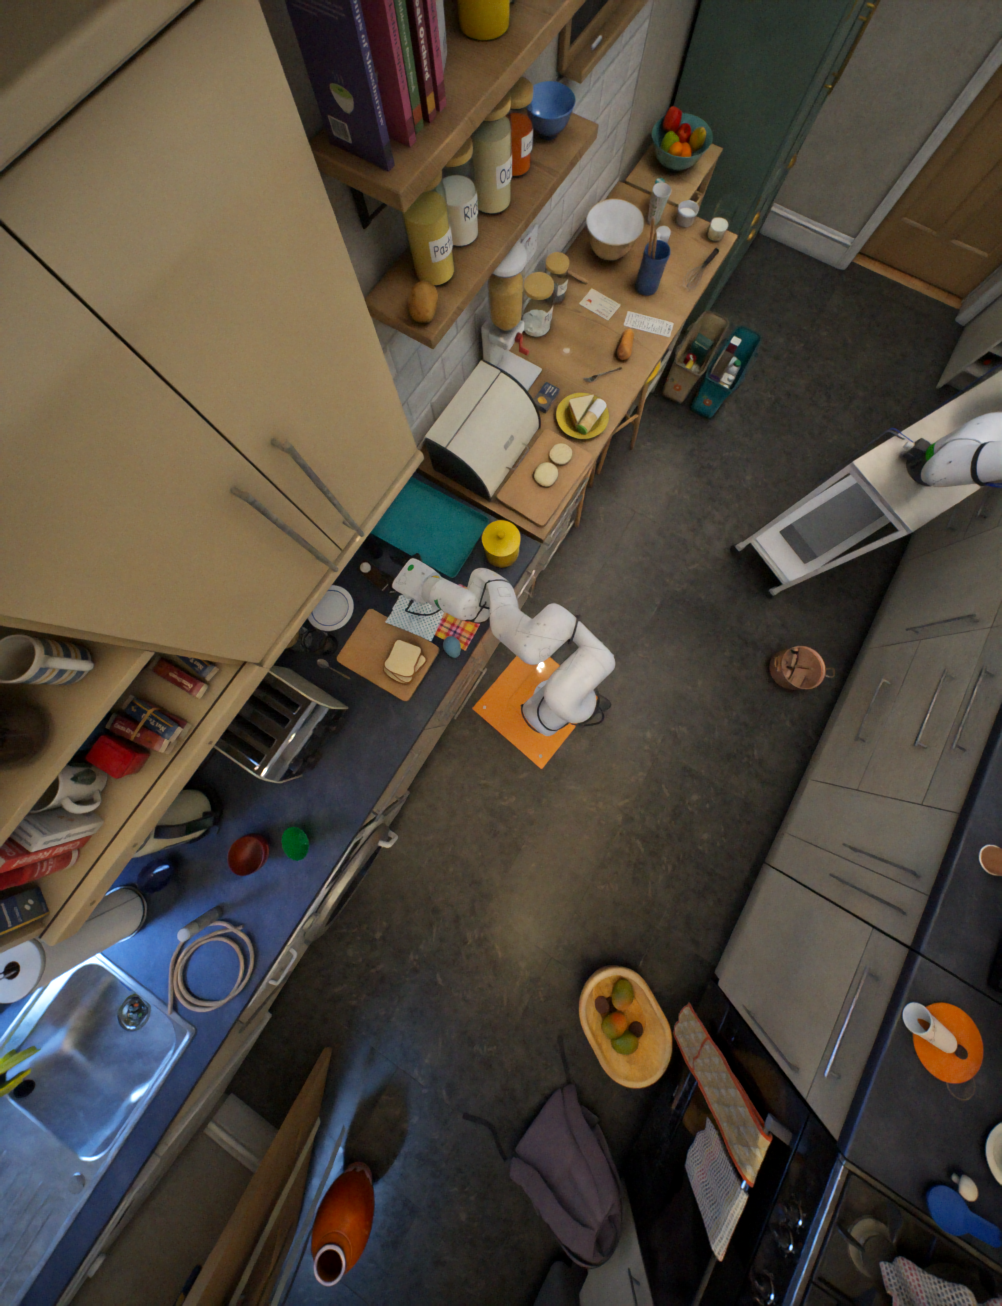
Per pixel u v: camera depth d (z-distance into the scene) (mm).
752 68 1689
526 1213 1843
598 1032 1898
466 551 1492
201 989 1223
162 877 1276
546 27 785
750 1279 1199
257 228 436
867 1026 1282
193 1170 1644
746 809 2178
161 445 466
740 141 1880
